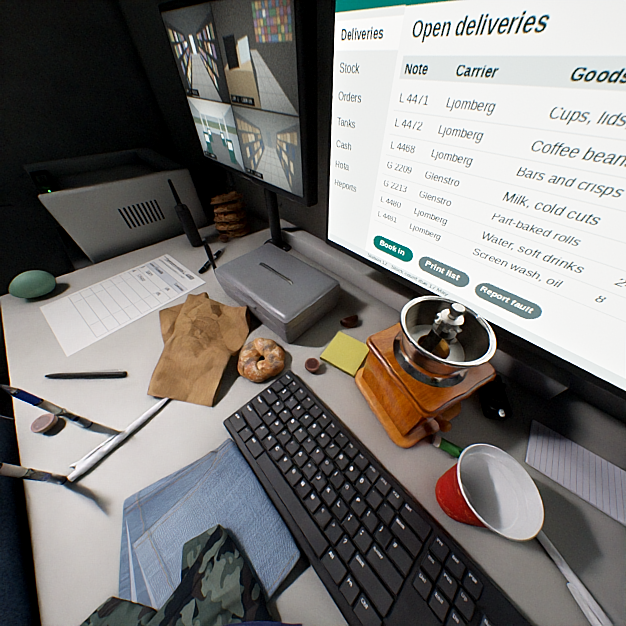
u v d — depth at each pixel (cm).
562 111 19.0
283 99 37.2
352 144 33.0
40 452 34.3
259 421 35.9
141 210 70.2
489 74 20.7
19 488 32.9
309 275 51.6
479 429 37.9
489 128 22.5
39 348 46.5
